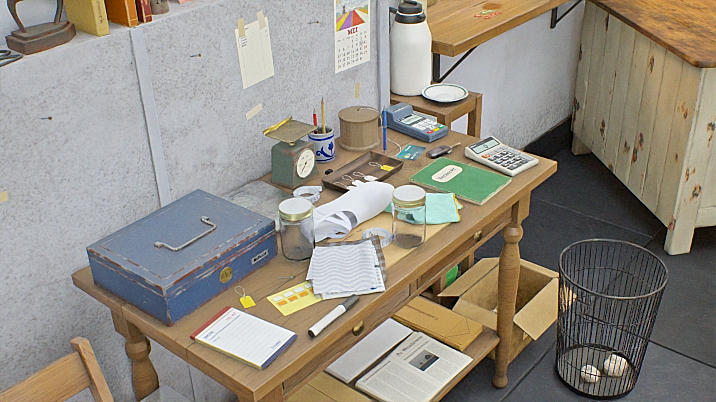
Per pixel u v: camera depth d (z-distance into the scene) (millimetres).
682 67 2736
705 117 2714
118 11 1613
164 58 1693
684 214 2905
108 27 1569
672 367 2455
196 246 1561
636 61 3043
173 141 1782
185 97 1770
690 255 2990
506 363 2345
